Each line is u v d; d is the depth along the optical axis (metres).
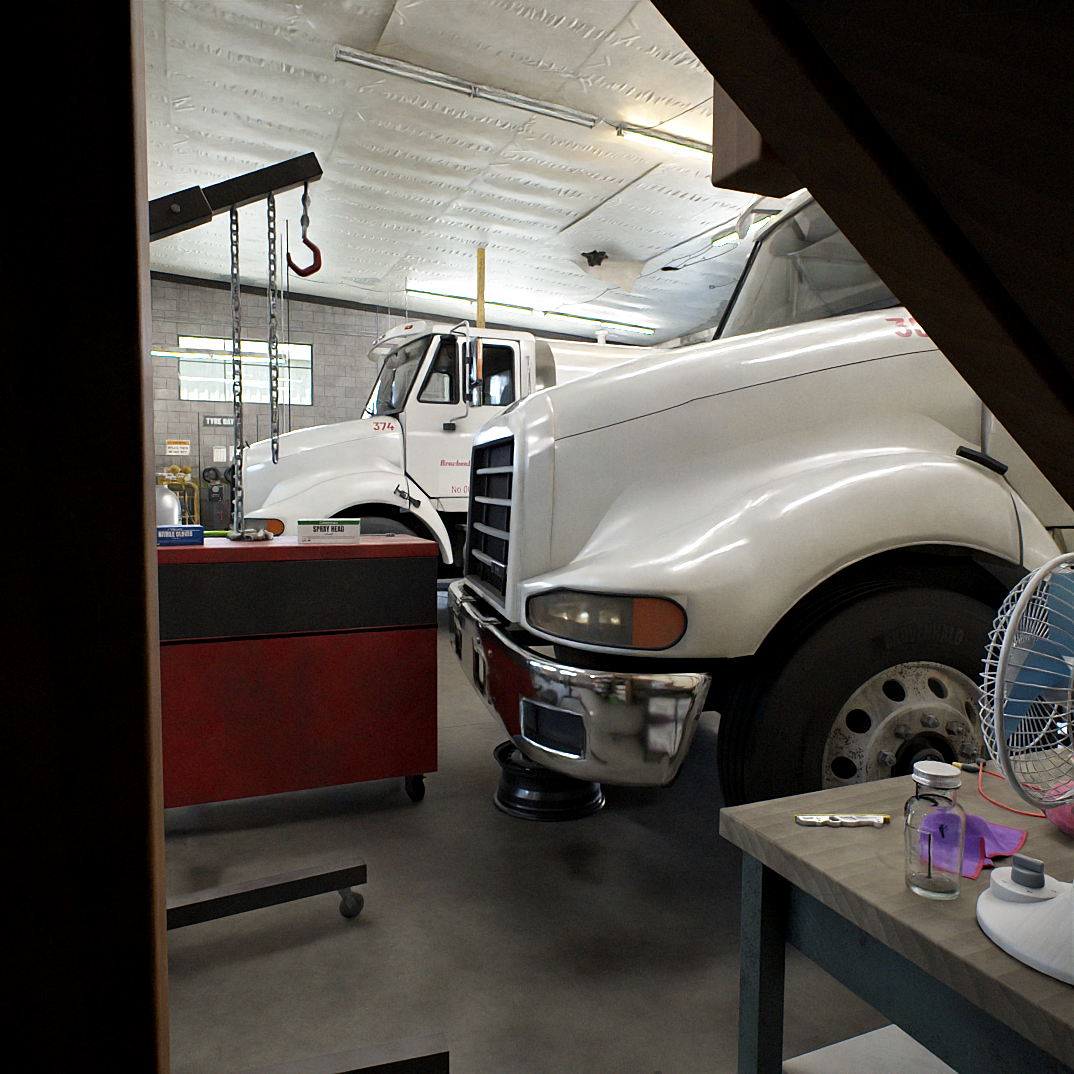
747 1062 1.161
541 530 2.672
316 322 15.617
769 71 0.317
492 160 8.854
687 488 2.533
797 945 1.125
